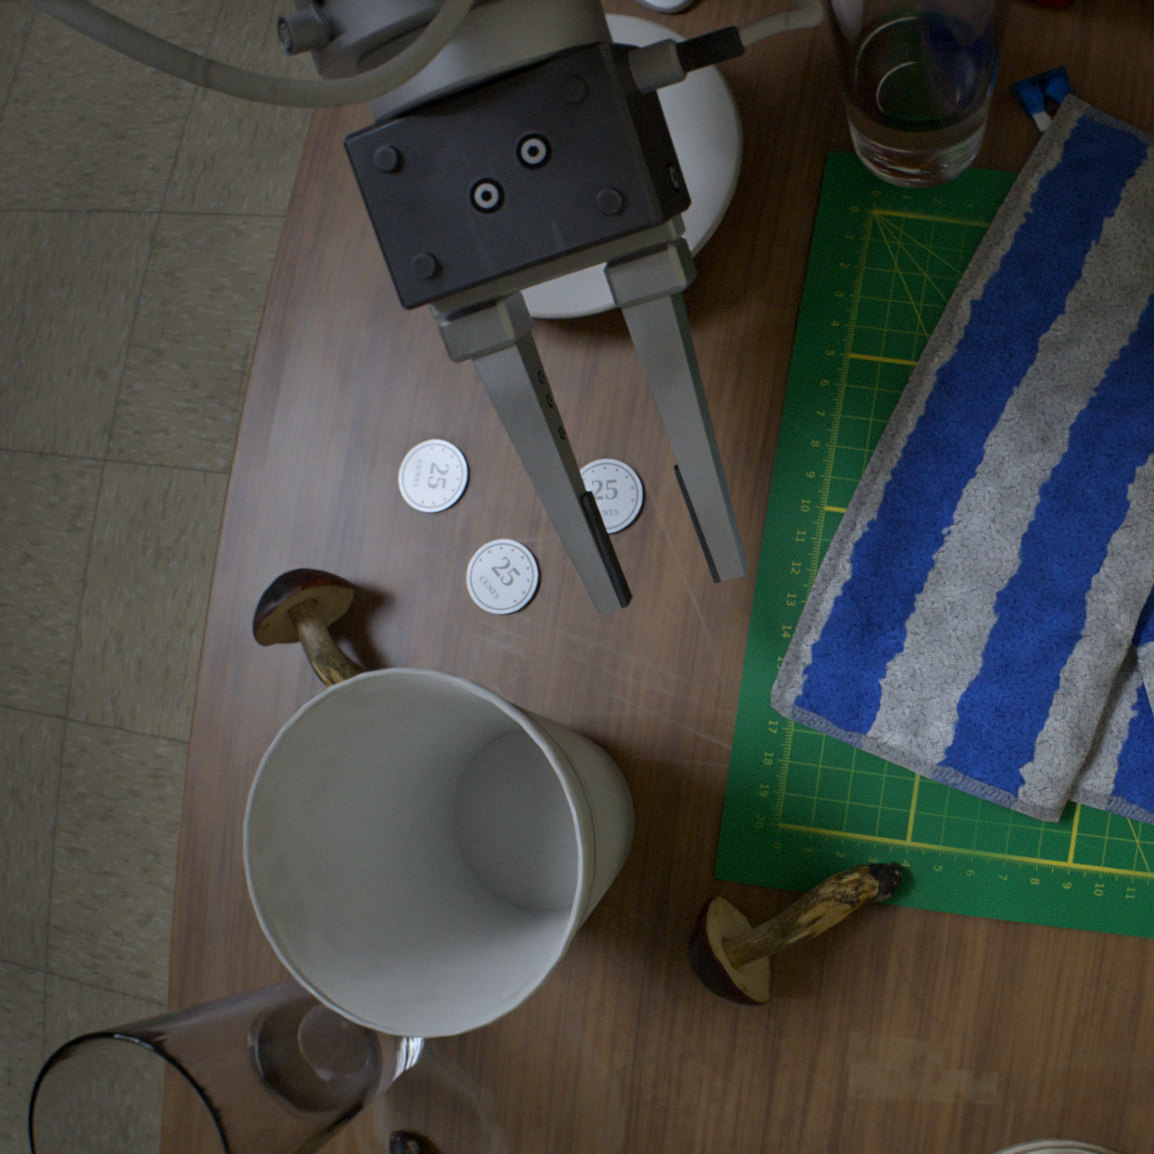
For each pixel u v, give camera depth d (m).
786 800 0.392
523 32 0.248
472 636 0.396
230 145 1.296
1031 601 0.377
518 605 0.395
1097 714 0.382
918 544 0.388
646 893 0.394
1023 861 0.391
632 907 0.393
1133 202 0.395
